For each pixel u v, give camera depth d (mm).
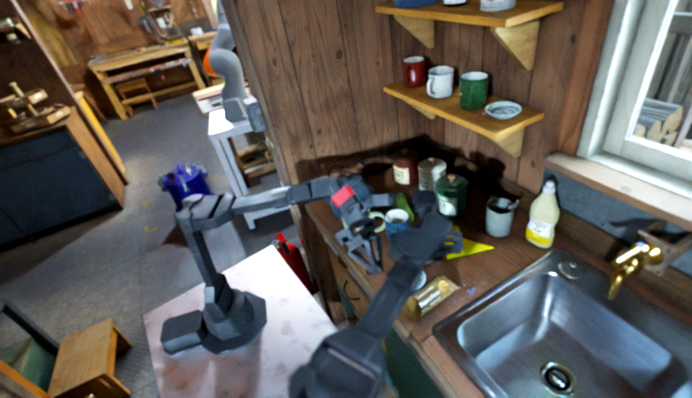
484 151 1277
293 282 1164
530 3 865
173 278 2490
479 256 1079
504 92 1093
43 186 2941
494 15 816
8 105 2678
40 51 2948
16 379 1295
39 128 2815
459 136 1369
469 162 1350
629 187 822
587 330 957
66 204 3083
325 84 1298
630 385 887
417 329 911
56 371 1722
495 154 1234
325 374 459
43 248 3023
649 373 838
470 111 1065
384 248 1166
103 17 5226
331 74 1292
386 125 1519
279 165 1381
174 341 993
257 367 940
